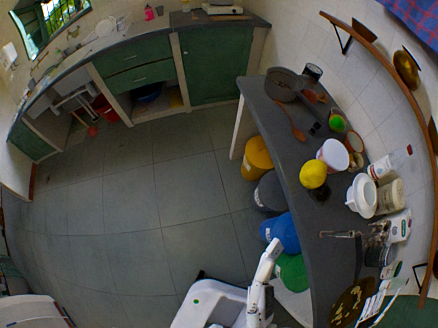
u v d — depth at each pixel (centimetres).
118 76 88.4
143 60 84.8
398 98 21.9
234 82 126.2
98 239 99.2
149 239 102.9
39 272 57.2
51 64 72.6
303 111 50.9
